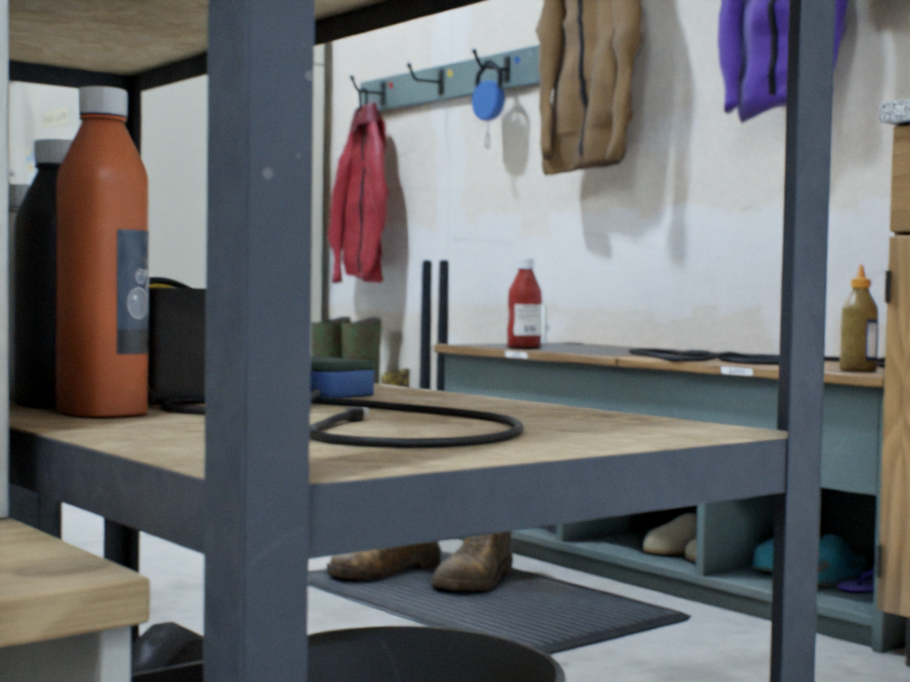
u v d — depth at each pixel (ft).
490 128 11.496
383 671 3.327
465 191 11.793
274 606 2.001
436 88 12.005
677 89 9.747
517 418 3.155
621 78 9.630
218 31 1.987
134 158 3.014
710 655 6.872
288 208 1.982
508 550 8.711
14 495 7.908
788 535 2.833
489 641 3.263
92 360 2.967
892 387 6.433
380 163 12.228
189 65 5.293
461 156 11.831
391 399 3.646
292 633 2.024
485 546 8.362
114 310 2.975
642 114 10.036
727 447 2.694
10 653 2.427
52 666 2.257
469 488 2.250
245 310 1.943
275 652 2.006
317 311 13.462
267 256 1.962
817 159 2.833
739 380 7.687
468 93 11.631
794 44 2.930
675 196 9.781
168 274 12.364
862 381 6.898
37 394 3.210
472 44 11.677
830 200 8.686
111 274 2.967
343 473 2.157
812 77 2.807
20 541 2.347
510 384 9.347
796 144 2.790
